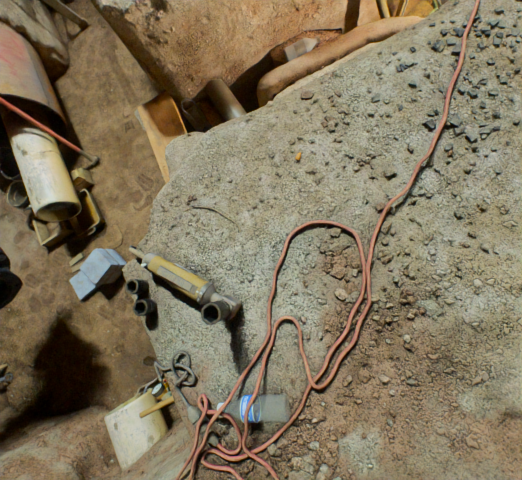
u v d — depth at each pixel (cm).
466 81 73.8
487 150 71.6
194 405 77.7
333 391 71.4
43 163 183.5
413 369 67.8
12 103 193.6
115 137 221.1
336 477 68.6
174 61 136.5
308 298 75.0
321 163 78.3
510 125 70.9
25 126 189.7
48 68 234.0
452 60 75.0
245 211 82.4
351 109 79.2
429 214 72.3
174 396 79.4
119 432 141.0
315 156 79.1
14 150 186.7
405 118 76.3
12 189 209.5
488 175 70.8
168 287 84.6
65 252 215.3
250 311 78.2
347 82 81.4
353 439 69.1
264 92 148.5
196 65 142.9
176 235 86.6
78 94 236.3
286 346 74.8
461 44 74.5
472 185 71.5
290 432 70.9
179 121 156.1
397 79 77.6
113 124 223.3
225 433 74.8
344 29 160.2
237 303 74.1
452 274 67.6
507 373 63.1
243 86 168.6
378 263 71.5
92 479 145.1
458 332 66.4
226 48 141.0
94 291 204.6
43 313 211.3
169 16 118.0
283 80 144.0
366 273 70.1
